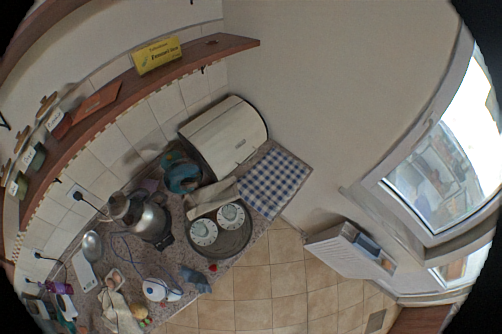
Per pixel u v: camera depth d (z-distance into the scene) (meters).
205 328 0.902
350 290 1.031
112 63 0.335
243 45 0.438
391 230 0.539
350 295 0.999
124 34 0.304
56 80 0.200
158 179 0.734
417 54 0.165
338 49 0.343
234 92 0.831
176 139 0.784
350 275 0.917
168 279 0.490
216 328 0.910
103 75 0.334
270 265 1.262
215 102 0.839
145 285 0.415
